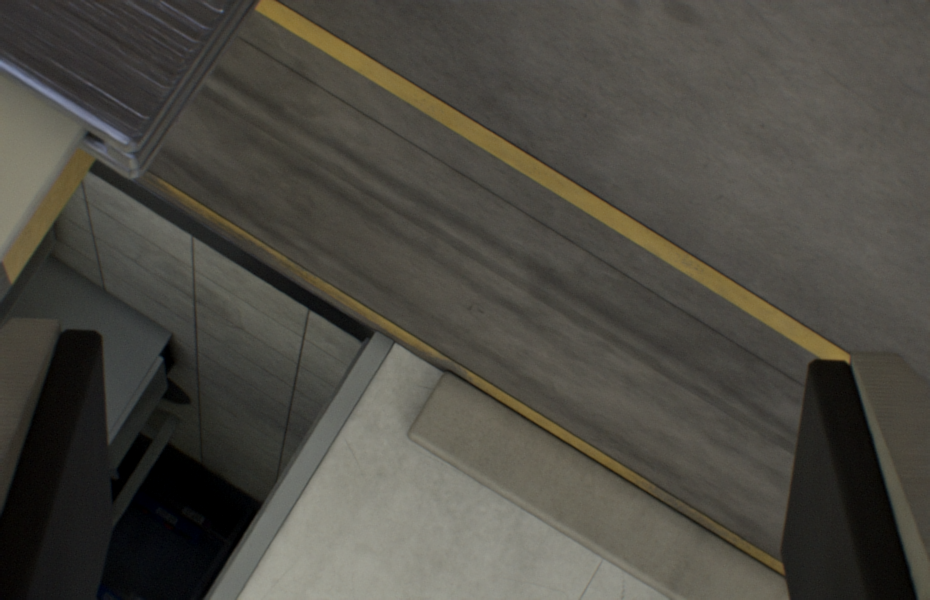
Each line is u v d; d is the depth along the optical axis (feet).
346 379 14.003
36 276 18.331
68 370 0.301
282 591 13.651
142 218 15.070
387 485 13.904
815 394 0.307
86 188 15.234
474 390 13.927
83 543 0.299
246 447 21.718
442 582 13.793
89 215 15.999
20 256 7.821
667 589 13.767
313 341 15.493
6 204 0.957
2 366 0.296
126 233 15.819
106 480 0.320
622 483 13.897
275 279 14.397
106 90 0.948
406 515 13.871
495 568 13.858
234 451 22.429
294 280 14.160
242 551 13.643
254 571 13.660
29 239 7.807
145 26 0.958
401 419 14.022
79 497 0.295
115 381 18.196
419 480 13.938
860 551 0.271
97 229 16.287
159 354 18.322
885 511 0.278
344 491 13.860
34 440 0.284
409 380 14.092
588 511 13.824
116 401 18.155
